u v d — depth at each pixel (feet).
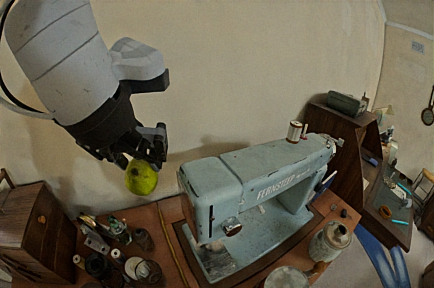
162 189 1.586
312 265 0.958
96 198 1.224
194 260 1.046
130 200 1.445
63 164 0.918
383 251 2.397
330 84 2.255
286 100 1.859
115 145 0.516
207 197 0.586
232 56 1.254
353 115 1.655
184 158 1.540
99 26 0.648
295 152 0.908
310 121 2.101
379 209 1.341
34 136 0.670
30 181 0.733
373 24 2.379
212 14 0.977
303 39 1.505
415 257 1.472
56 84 0.197
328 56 1.888
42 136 0.721
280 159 0.833
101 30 0.672
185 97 1.250
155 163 0.745
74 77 0.223
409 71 2.920
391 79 4.003
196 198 0.585
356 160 1.530
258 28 1.207
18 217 0.371
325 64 1.936
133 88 0.584
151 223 1.305
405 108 3.686
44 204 0.646
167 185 1.594
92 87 0.278
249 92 1.532
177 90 1.188
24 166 0.660
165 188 1.600
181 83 1.175
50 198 0.749
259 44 1.304
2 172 0.404
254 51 1.321
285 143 1.003
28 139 0.636
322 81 2.086
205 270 0.917
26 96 0.515
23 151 0.624
